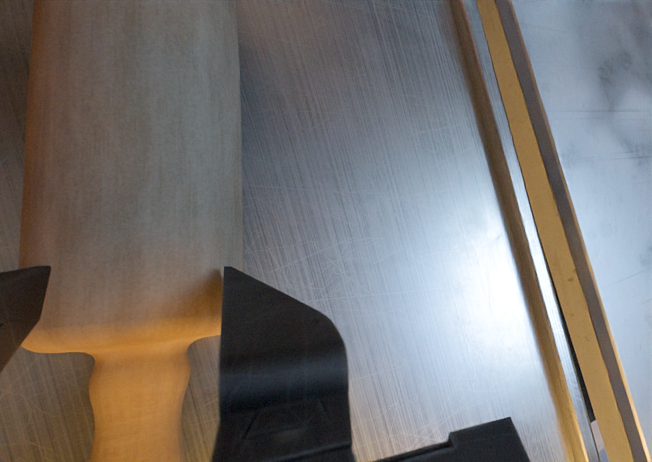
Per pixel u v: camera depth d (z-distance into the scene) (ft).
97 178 0.351
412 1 0.703
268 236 0.517
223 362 0.230
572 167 0.808
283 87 0.557
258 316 0.292
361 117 0.615
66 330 0.330
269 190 0.526
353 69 0.620
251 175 0.517
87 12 0.367
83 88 0.357
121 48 0.373
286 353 0.248
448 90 0.719
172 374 0.387
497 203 0.746
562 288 0.901
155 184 0.371
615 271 0.837
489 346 0.688
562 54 0.844
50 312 0.330
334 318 0.548
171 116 0.387
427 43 0.708
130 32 0.378
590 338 0.867
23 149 0.412
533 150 0.853
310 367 0.250
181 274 0.374
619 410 0.857
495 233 0.733
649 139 0.991
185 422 0.447
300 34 0.582
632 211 0.904
